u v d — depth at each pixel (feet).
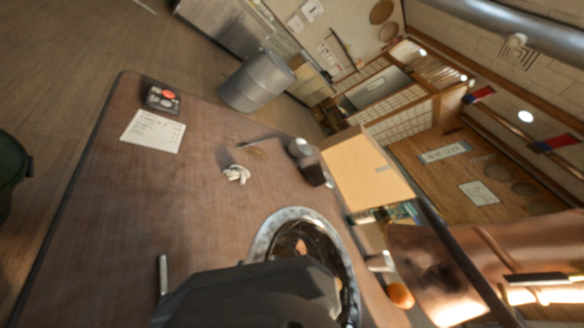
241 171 1.282
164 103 1.173
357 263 1.815
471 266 0.606
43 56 2.856
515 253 0.707
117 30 4.383
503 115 9.185
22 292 0.489
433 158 13.839
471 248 0.786
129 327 0.578
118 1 5.097
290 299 0.240
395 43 11.787
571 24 4.494
